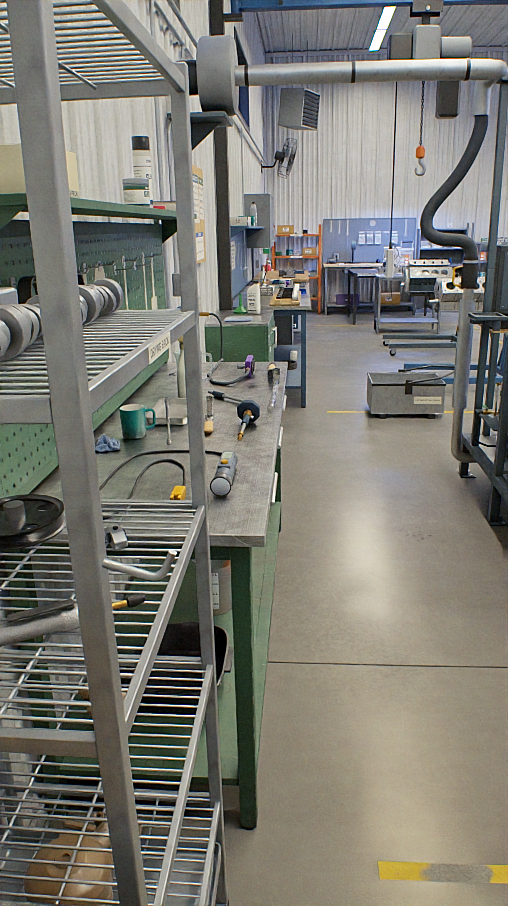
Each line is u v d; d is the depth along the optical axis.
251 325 4.489
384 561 3.081
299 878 1.563
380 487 3.959
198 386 1.070
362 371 7.149
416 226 11.751
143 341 0.756
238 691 1.548
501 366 6.357
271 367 2.850
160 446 1.959
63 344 0.484
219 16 4.638
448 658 2.373
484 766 1.883
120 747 0.610
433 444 4.717
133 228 2.513
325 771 1.885
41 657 0.736
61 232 0.458
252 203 6.742
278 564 3.076
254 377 2.843
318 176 11.578
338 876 1.565
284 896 1.519
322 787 1.829
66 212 0.464
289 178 11.626
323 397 6.085
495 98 10.955
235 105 3.309
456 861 1.593
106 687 0.586
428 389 5.268
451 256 11.844
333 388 6.418
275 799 1.793
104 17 0.648
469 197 11.514
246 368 2.823
